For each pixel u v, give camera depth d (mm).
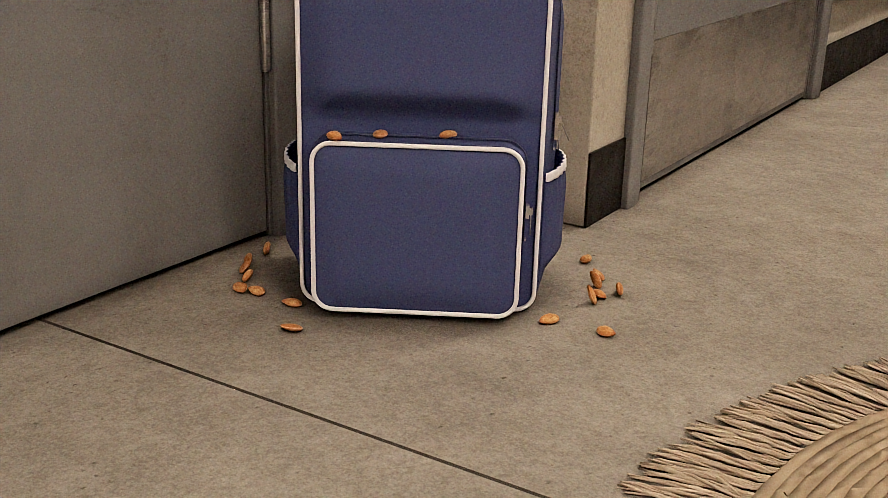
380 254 1069
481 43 1027
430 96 1045
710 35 1678
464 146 1034
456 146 1034
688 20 1586
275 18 1255
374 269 1075
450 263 1068
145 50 1115
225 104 1231
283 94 1291
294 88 1303
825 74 2349
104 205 1110
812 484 809
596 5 1313
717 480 820
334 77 1045
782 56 2048
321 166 1048
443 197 1046
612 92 1398
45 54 1013
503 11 1018
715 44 1706
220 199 1255
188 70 1172
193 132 1197
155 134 1150
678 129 1640
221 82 1218
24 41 991
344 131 1076
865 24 2610
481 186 1040
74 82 1048
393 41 1032
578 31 1335
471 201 1045
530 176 1085
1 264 1019
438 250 1064
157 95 1141
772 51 1985
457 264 1068
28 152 1019
